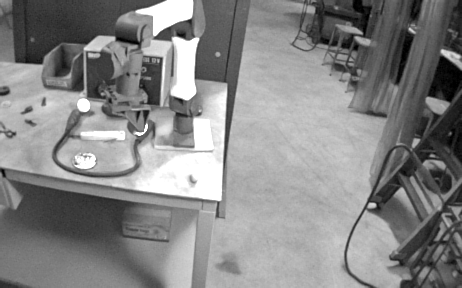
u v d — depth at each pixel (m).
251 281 1.817
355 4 6.006
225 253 1.961
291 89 4.038
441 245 1.712
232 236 2.080
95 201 1.827
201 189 1.034
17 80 1.445
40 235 1.545
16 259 1.385
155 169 1.078
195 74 1.733
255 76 4.206
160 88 1.356
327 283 1.856
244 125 3.200
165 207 1.730
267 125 3.260
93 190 1.004
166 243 1.676
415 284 1.718
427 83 3.629
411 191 2.103
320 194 2.527
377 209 2.457
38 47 1.629
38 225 1.594
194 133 1.254
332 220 2.308
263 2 8.424
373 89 4.489
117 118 1.292
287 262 1.961
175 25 1.007
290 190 2.522
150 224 1.618
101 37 1.390
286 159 2.844
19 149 1.039
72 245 1.545
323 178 2.695
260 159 2.794
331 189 2.592
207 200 1.021
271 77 4.253
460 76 3.569
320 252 2.053
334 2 5.629
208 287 1.745
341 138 3.258
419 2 4.328
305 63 4.894
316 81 4.375
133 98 0.850
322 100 3.914
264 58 4.803
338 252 2.067
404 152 3.215
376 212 2.427
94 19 1.576
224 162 1.992
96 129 1.210
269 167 2.721
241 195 2.406
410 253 1.962
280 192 2.489
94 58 1.286
